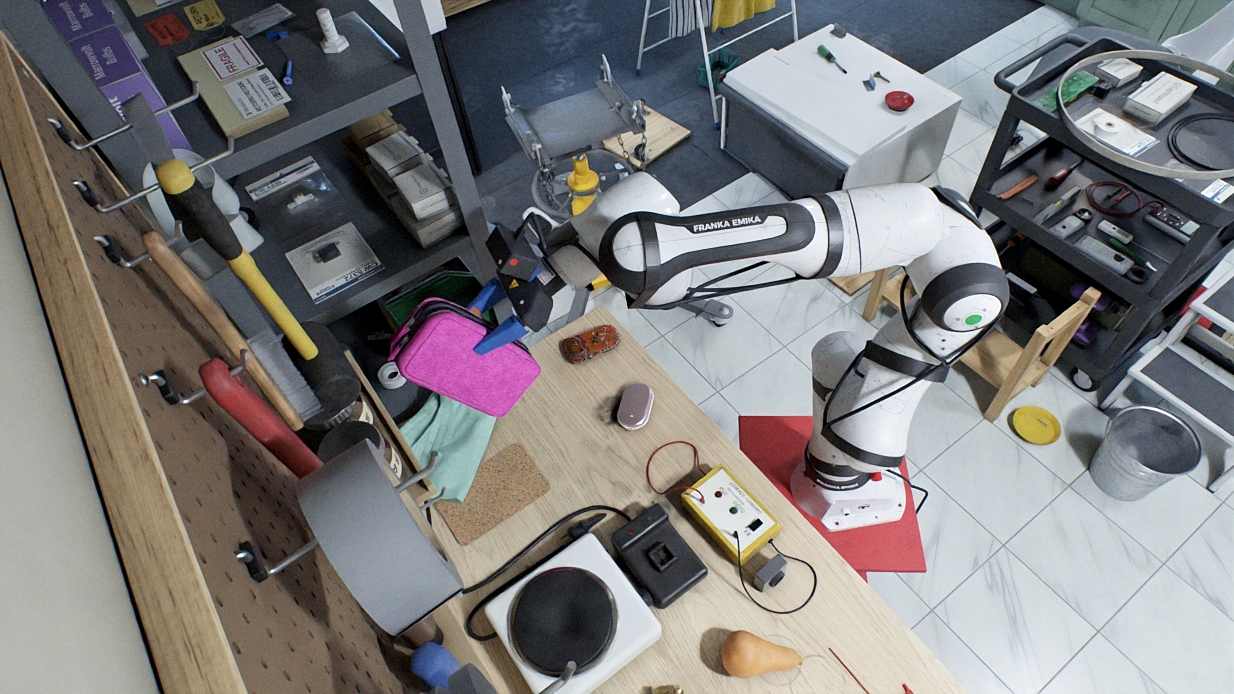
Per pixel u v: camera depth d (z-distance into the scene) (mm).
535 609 1142
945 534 2183
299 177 1423
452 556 1282
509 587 1243
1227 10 2457
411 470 968
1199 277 2114
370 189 1395
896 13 3830
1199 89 2051
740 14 3179
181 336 614
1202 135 1969
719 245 886
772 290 2775
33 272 453
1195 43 2586
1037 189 2352
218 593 343
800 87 2871
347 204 1373
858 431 1160
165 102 1044
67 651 256
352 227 1334
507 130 3442
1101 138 1983
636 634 1126
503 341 1022
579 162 2338
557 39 3872
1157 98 2006
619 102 2260
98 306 426
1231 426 2101
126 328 464
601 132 2200
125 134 871
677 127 3346
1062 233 2206
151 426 395
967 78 3472
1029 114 2040
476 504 1334
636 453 1379
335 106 1014
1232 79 2012
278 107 1000
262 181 1423
